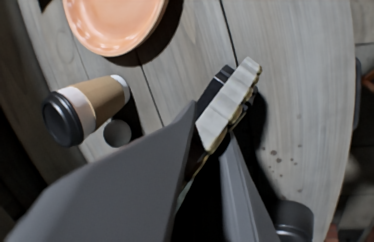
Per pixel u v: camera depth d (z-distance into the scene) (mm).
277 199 232
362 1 554
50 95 161
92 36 208
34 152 309
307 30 130
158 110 242
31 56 304
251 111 190
